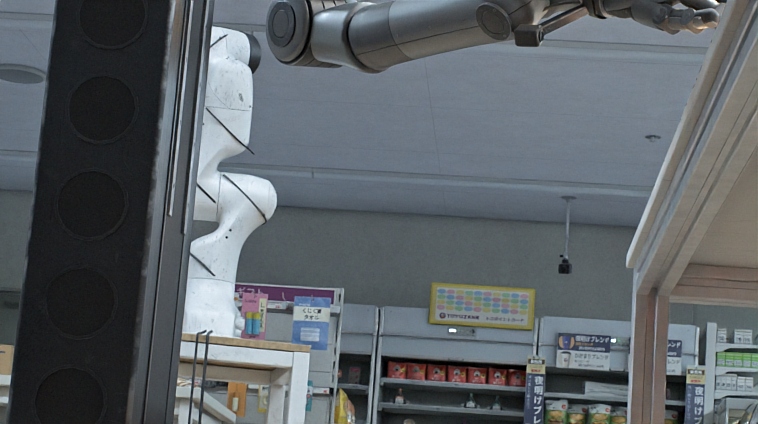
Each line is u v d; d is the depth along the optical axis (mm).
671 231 2032
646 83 8232
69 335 1554
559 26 1798
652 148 9353
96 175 1584
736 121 1576
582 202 10691
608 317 11139
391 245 11325
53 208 1580
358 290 11277
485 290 10439
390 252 11316
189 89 1714
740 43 1453
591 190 10240
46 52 8460
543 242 11266
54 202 1580
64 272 1566
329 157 10065
